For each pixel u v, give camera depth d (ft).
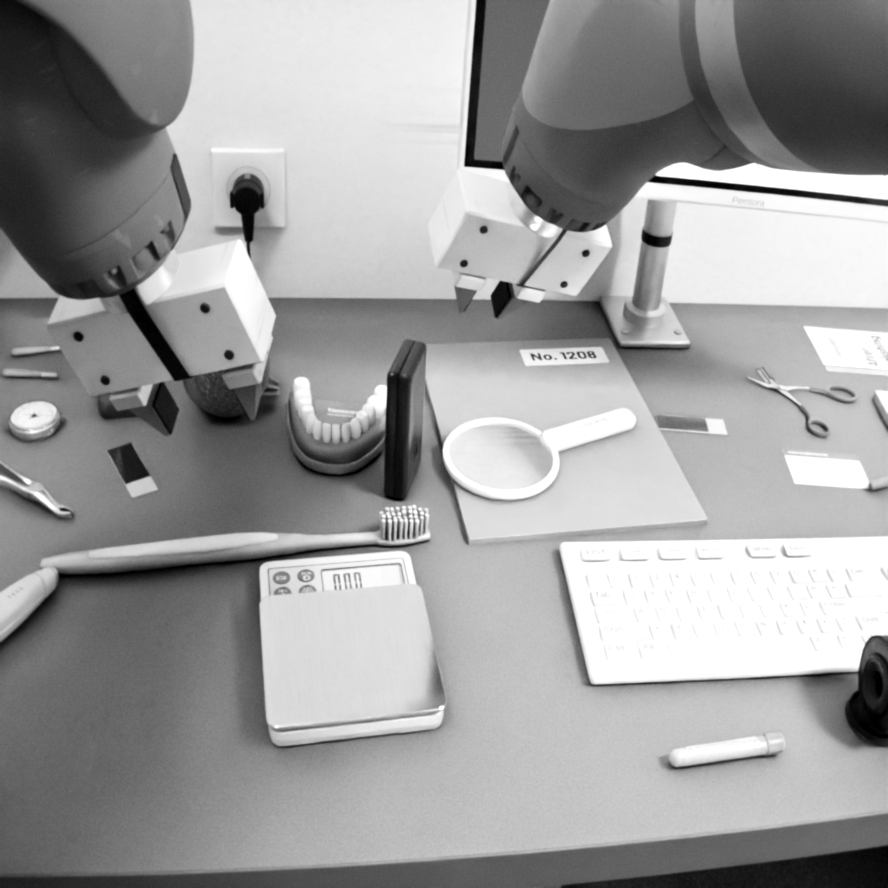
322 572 2.792
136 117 1.550
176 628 2.629
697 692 2.650
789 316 4.338
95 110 1.519
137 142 1.685
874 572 3.029
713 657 2.700
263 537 2.847
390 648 2.552
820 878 5.141
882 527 3.269
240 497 3.063
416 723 2.433
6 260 3.749
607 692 2.621
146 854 2.114
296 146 3.729
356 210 3.895
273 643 2.521
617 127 2.071
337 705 2.394
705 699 2.633
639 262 3.993
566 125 2.124
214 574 2.799
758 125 1.523
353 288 4.058
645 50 1.939
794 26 1.357
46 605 2.632
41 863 2.059
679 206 4.106
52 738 2.311
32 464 3.072
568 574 2.903
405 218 3.945
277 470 3.181
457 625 2.751
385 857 2.184
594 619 2.769
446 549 2.982
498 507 3.122
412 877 2.213
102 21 1.418
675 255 4.216
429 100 3.725
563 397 3.630
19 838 2.096
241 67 3.549
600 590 2.842
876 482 3.397
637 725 2.545
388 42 3.593
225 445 3.251
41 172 1.583
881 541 3.147
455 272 2.569
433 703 2.431
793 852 2.411
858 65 1.332
